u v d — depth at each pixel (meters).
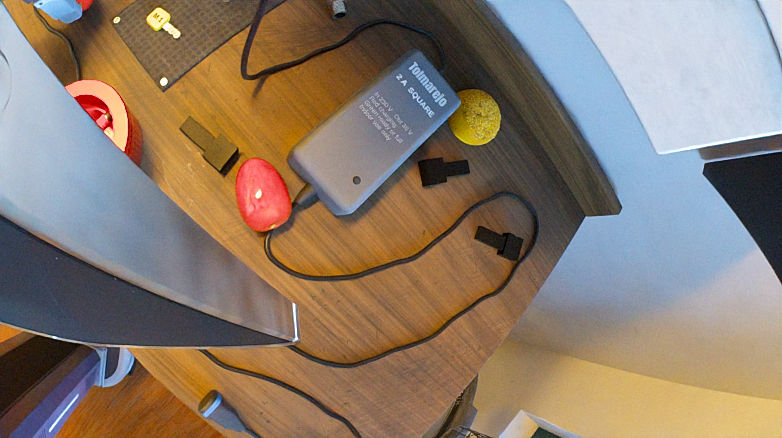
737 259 0.392
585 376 0.989
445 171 0.476
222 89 0.397
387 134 0.405
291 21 0.428
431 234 0.478
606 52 0.146
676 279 0.532
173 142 0.375
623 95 0.408
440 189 0.485
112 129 0.342
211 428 1.149
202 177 0.386
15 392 0.401
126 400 1.042
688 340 0.592
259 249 0.405
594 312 0.818
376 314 0.447
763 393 0.441
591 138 0.501
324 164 0.380
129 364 0.926
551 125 0.506
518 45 0.462
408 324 0.461
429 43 0.494
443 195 0.486
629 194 0.512
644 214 0.511
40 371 0.533
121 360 0.857
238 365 0.387
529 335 1.225
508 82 0.508
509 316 0.516
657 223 0.499
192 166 0.383
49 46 0.311
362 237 0.446
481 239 0.493
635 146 0.446
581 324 0.905
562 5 0.382
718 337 0.509
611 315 0.769
